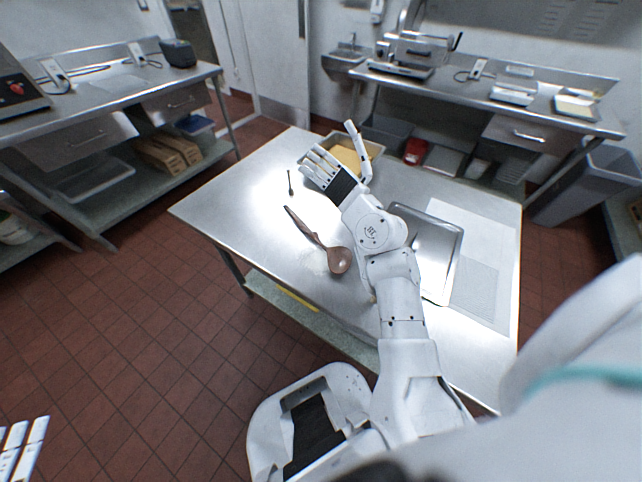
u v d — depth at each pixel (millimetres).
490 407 437
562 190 1726
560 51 1556
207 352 1263
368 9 1944
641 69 1437
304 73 2349
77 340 1277
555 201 1782
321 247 662
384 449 263
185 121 2024
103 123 1260
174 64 1623
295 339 1323
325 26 2203
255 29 2330
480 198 830
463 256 661
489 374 472
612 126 1264
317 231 701
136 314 1379
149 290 1479
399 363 310
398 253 382
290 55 2304
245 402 1129
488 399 445
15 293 1434
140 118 1515
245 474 973
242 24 2410
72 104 1190
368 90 2398
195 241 1741
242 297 1472
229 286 1517
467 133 2187
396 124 2307
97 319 1353
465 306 564
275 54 2391
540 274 1667
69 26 1415
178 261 1624
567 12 1433
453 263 636
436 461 75
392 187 851
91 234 1451
